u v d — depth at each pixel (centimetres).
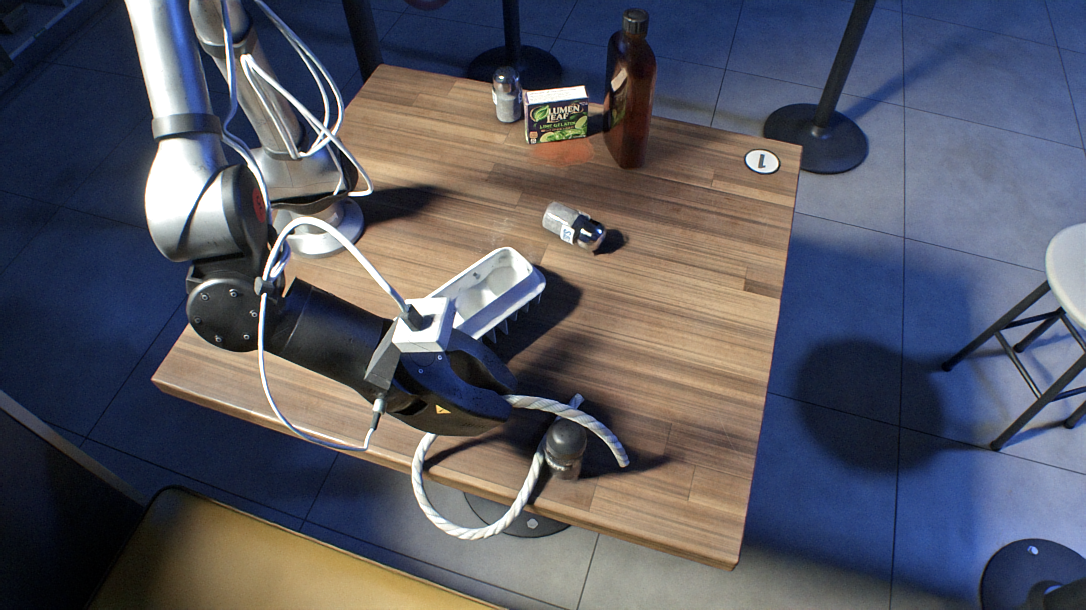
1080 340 142.1
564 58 230.7
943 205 191.3
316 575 91.3
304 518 141.8
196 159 46.3
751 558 136.4
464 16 246.1
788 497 143.5
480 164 95.4
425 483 146.2
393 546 138.5
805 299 172.7
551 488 68.9
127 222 190.5
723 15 245.6
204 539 93.8
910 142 206.5
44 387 159.8
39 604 90.0
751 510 142.1
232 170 47.5
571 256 85.9
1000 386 157.7
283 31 55.2
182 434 152.8
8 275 180.1
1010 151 204.6
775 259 85.4
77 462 92.5
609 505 67.8
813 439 151.0
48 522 89.0
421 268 85.0
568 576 134.9
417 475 69.4
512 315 79.2
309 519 141.7
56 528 90.7
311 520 141.6
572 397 74.7
